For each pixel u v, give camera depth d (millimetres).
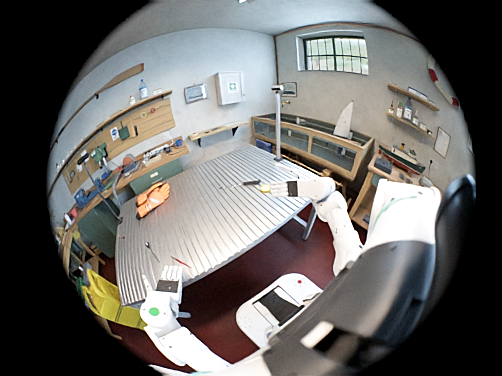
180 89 1113
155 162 1003
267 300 571
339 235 365
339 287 67
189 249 496
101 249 664
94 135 572
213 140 1731
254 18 691
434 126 363
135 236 515
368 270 55
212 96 1403
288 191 601
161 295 179
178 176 1008
